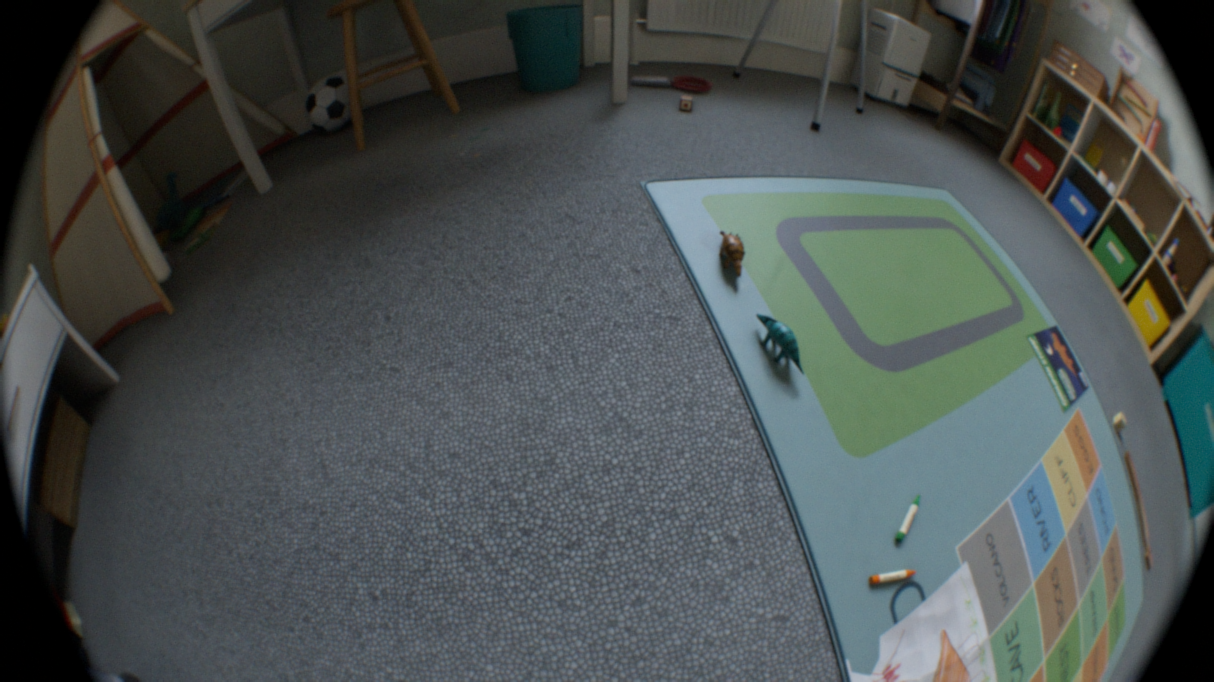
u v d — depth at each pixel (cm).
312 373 40.9
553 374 41.7
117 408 31.7
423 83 111.3
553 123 82.8
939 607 23.8
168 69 34.3
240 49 62.3
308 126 104.5
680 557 30.6
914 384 40.4
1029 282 56.6
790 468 34.9
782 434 37.1
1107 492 23.6
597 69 116.7
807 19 108.0
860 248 56.1
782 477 34.3
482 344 44.0
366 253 54.7
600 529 32.1
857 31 116.9
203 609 19.0
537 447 36.7
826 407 38.8
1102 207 69.0
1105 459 27.6
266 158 96.6
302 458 34.0
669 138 77.6
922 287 51.4
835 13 64.6
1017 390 39.0
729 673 23.9
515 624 26.7
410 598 27.0
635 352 43.5
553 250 53.8
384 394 39.6
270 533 28.0
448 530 31.3
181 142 63.2
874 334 45.1
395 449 35.8
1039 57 69.9
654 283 50.0
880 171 77.9
